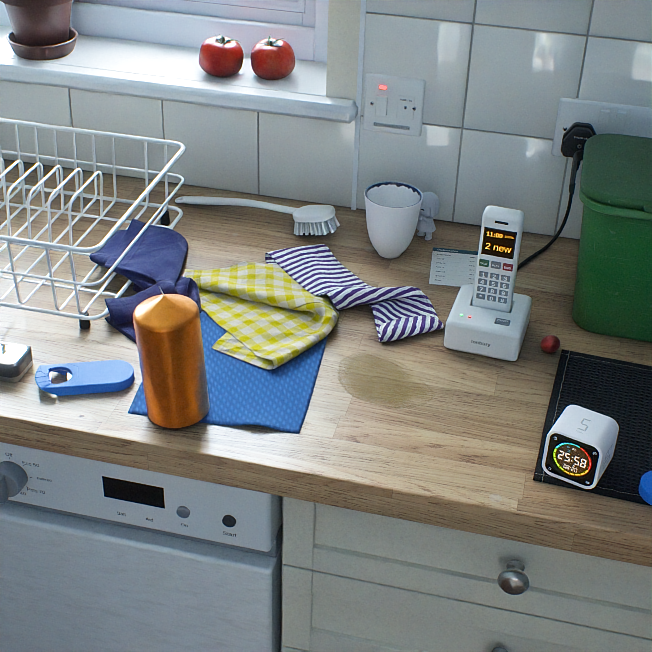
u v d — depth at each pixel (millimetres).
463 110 1531
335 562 1272
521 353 1348
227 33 1697
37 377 1259
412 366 1319
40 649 1472
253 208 1646
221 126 1632
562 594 1219
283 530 1264
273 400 1254
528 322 1392
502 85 1494
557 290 1474
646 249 1298
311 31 1663
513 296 1378
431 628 1303
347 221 1620
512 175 1561
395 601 1282
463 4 1448
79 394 1255
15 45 1645
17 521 1344
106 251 1475
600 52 1439
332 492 1159
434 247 1561
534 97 1493
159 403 1188
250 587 1304
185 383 1175
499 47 1467
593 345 1367
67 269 1484
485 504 1121
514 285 1344
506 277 1323
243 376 1291
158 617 1376
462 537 1213
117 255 1452
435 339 1368
